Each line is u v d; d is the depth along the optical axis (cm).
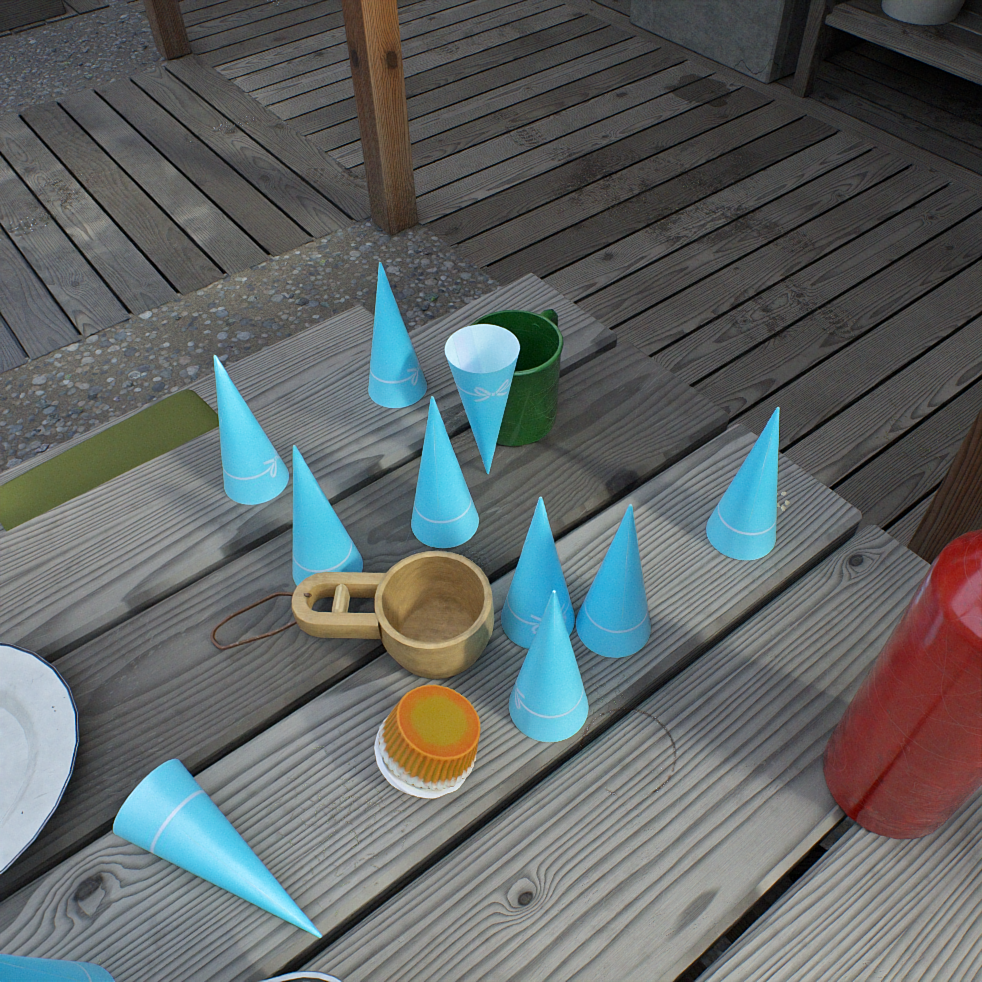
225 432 71.0
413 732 55.2
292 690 63.9
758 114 270.9
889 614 67.0
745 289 213.9
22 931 53.5
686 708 62.3
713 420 80.8
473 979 51.4
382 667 64.9
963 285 213.5
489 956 52.2
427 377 85.4
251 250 228.7
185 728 62.1
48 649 66.7
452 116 273.5
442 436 65.4
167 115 278.2
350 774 59.7
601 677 64.1
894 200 238.3
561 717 59.3
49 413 190.9
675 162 253.1
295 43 311.3
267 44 311.3
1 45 317.6
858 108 272.4
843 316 206.6
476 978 51.4
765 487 66.0
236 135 268.6
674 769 59.4
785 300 210.8
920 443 179.7
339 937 55.7
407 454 79.4
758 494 66.4
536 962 51.9
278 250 228.4
